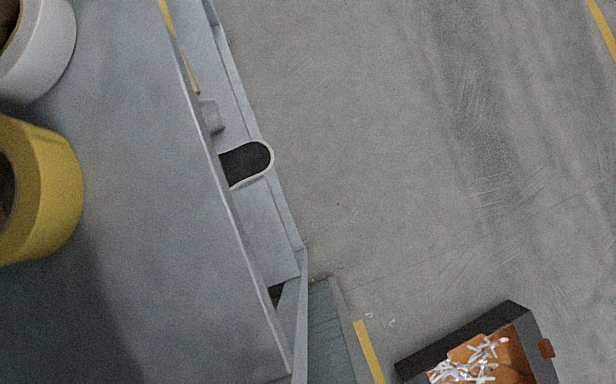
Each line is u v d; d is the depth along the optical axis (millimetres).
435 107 1183
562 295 1153
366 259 1163
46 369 248
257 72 1191
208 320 249
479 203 1169
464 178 1172
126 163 254
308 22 1197
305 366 313
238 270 251
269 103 1186
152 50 258
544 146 1175
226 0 1203
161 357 248
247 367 248
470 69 1188
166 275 251
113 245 252
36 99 257
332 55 1192
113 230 252
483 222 1166
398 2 1199
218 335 249
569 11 1197
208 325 249
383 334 1153
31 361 248
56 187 219
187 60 634
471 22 1195
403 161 1176
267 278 617
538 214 1166
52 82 252
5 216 252
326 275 1162
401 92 1185
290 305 444
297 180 1175
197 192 253
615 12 1198
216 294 250
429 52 1191
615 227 1162
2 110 257
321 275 1162
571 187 1169
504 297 1155
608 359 1140
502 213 1167
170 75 257
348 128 1181
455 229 1166
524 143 1176
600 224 1163
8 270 251
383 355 1150
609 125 1177
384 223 1168
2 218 247
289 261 618
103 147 255
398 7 1198
